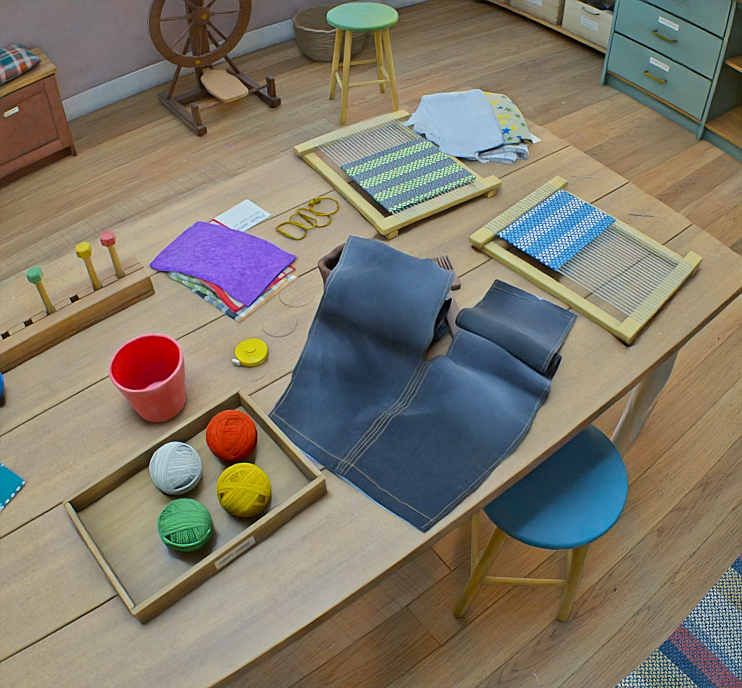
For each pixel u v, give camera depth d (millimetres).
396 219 1228
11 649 727
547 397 999
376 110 2968
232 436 875
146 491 887
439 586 1547
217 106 3020
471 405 949
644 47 2850
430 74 3213
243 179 1367
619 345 1067
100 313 1092
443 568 1578
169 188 2589
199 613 781
